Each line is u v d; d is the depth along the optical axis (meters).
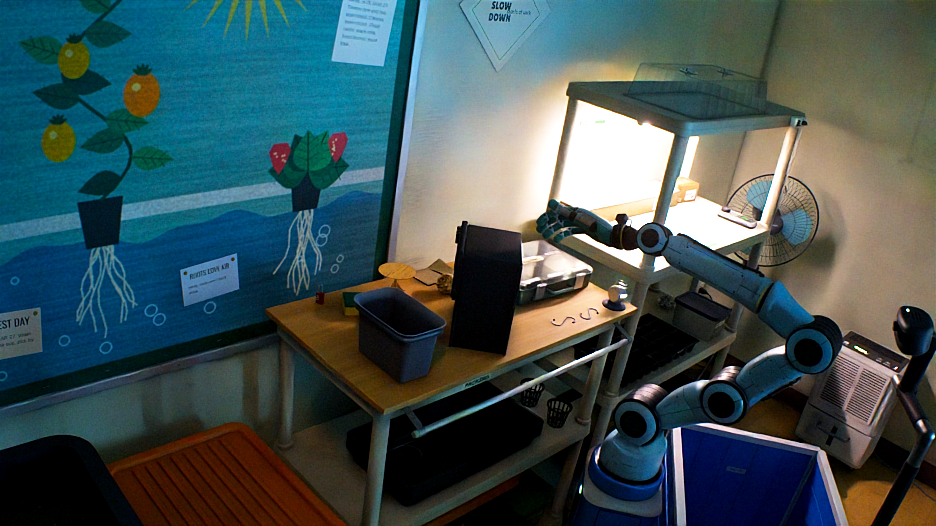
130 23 1.386
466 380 1.739
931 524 2.862
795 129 2.641
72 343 1.576
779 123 2.468
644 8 2.545
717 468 2.196
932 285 2.986
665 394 1.864
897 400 3.089
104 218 1.519
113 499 1.052
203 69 1.539
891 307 3.142
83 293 1.550
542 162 2.502
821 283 3.375
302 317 1.870
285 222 1.861
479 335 1.832
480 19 2.040
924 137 2.895
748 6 3.053
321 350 1.746
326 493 1.917
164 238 1.641
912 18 2.822
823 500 1.966
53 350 1.549
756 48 3.252
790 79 3.289
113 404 1.730
